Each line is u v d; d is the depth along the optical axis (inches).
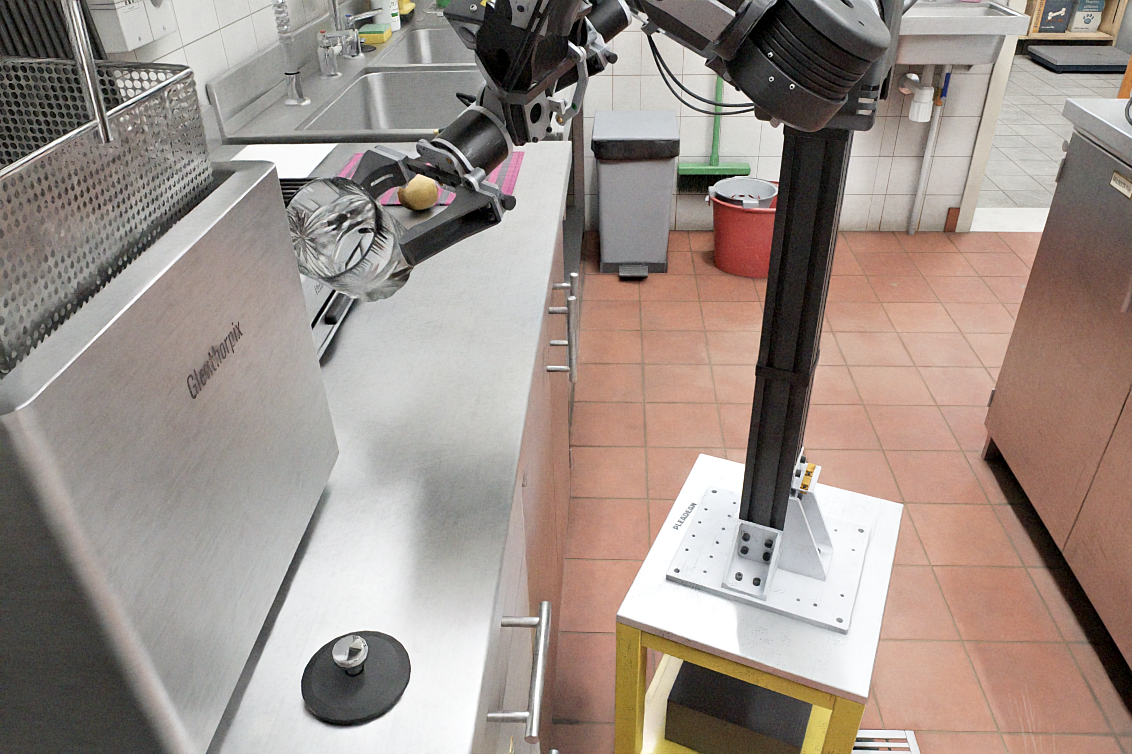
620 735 47.68
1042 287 67.90
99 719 16.04
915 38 99.82
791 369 37.46
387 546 24.16
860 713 38.39
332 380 31.70
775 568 43.09
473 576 23.10
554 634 55.36
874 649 39.87
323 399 24.77
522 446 28.26
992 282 112.19
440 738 18.91
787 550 43.05
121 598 14.59
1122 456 56.70
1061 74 207.71
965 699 58.40
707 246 123.95
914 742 55.61
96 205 15.37
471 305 36.52
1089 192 61.00
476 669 20.49
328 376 31.94
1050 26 224.50
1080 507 61.97
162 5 47.83
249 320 19.69
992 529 72.61
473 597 22.45
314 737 18.99
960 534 72.21
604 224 113.11
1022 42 239.22
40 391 12.47
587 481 79.48
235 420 19.00
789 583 43.04
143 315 15.21
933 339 99.97
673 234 127.94
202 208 18.61
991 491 76.78
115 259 16.21
